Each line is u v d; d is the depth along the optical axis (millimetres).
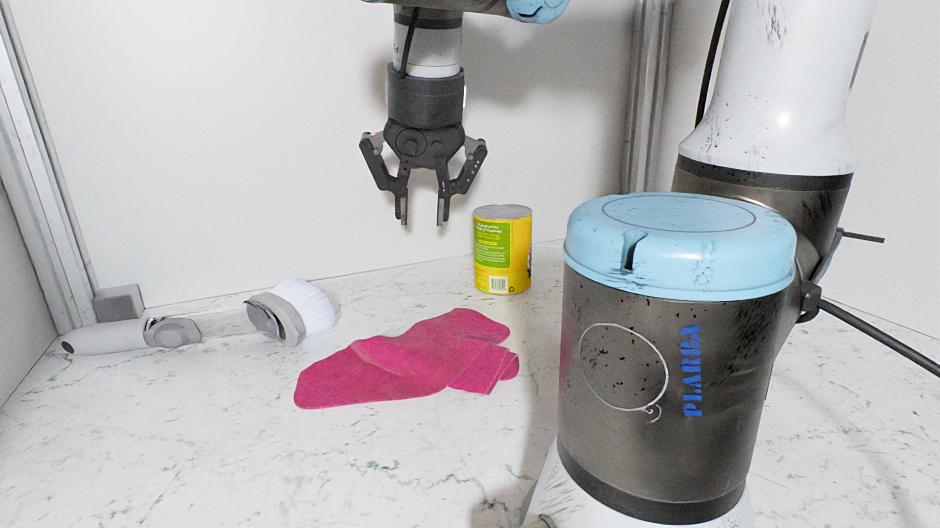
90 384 464
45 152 511
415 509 318
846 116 539
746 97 254
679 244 170
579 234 197
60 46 511
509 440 376
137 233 591
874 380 433
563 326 224
